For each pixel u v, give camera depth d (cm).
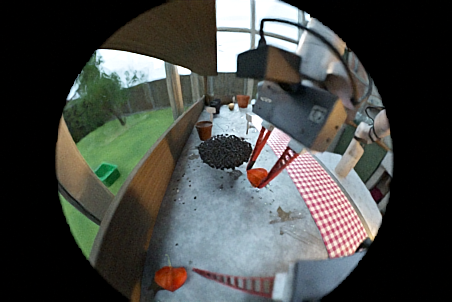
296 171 30.9
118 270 6.8
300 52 8.9
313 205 21.4
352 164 38.3
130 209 13.1
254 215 21.1
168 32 8.6
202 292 10.3
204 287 11.0
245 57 8.9
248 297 9.5
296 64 7.2
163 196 24.2
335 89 8.2
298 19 50.8
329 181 26.8
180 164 34.2
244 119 70.4
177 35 10.1
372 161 84.2
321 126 9.0
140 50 11.4
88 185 10.5
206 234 18.2
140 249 12.7
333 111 7.8
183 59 25.1
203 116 76.8
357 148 33.7
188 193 25.6
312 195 23.7
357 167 113.9
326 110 8.2
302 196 23.8
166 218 20.2
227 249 16.1
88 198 10.1
